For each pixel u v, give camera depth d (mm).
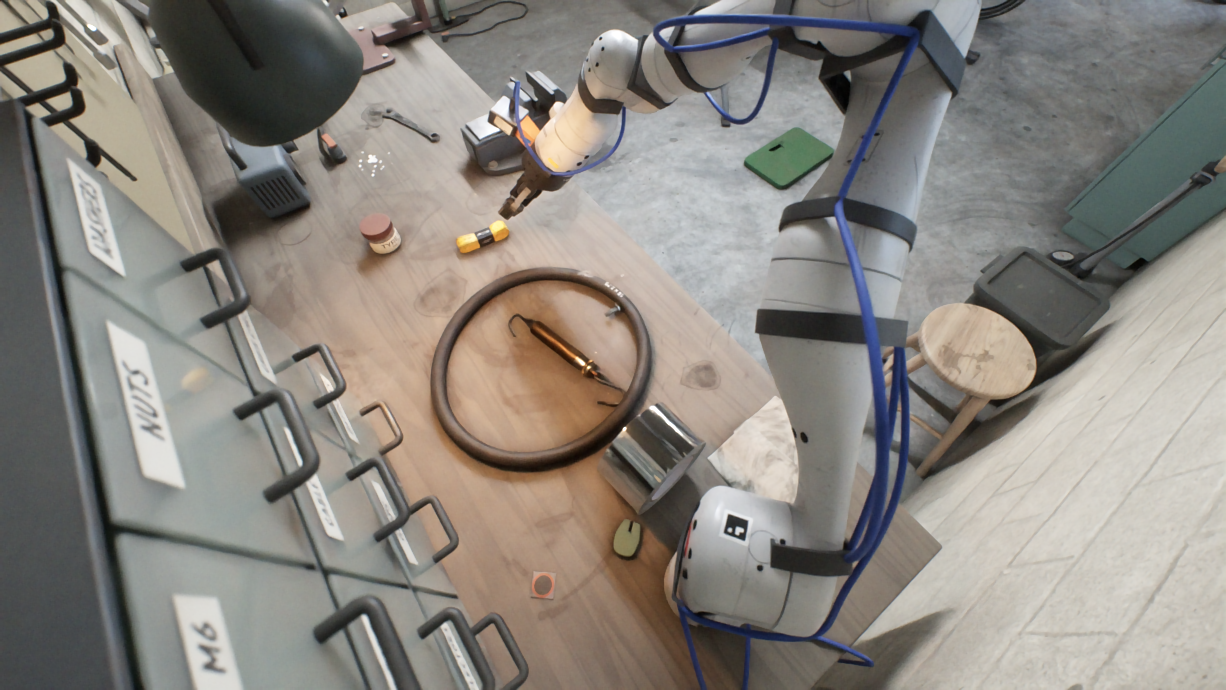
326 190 995
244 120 317
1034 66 2796
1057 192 2268
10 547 124
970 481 1153
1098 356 1260
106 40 763
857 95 388
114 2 1463
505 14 3098
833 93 391
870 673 686
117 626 117
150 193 702
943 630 634
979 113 2573
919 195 338
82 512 128
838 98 398
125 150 712
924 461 1551
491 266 893
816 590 331
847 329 320
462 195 988
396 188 998
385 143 1071
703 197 2253
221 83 298
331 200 981
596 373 757
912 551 644
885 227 318
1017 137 2472
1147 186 1839
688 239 2121
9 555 123
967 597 663
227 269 276
